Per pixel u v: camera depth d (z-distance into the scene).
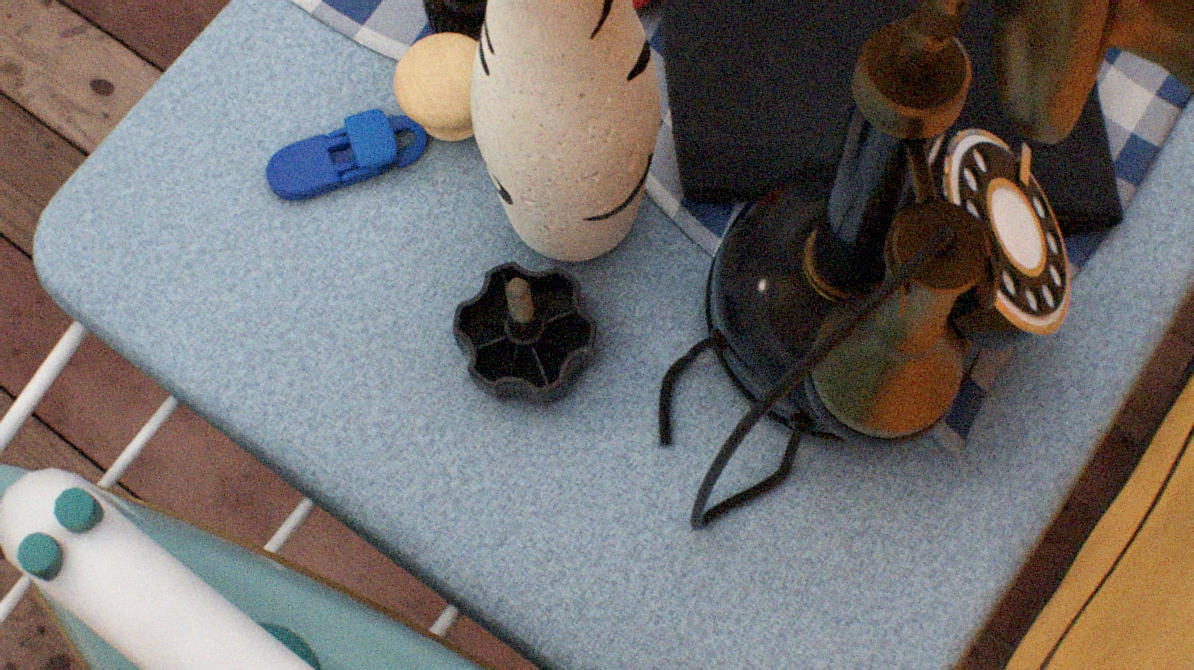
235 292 0.589
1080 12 0.325
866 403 0.475
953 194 0.499
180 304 0.588
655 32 0.622
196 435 1.496
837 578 0.549
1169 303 0.583
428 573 0.557
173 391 0.587
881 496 0.559
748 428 0.430
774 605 0.546
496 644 1.424
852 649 0.541
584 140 0.489
